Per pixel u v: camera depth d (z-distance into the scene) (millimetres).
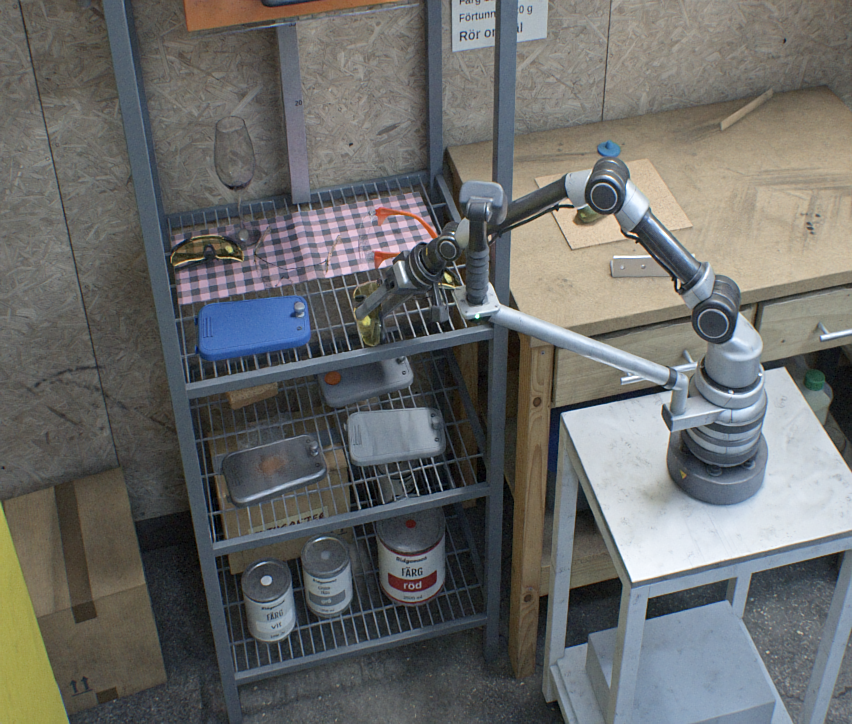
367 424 2541
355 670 2740
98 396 2699
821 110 2655
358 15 2356
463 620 2657
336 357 2152
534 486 2373
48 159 2352
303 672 2738
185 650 2786
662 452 2127
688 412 1952
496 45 1900
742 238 2316
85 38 2238
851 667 2717
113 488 2729
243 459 2474
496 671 2731
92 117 2328
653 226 1868
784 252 2282
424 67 2456
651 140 2575
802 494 2049
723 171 2484
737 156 2525
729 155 2528
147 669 2677
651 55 2580
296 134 2409
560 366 2193
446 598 2882
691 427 1960
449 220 2683
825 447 2128
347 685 2711
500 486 2436
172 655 2776
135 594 2542
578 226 2345
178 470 2880
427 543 2608
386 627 2824
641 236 1878
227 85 2366
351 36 2376
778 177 2465
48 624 2496
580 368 2209
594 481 2081
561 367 2195
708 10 2554
